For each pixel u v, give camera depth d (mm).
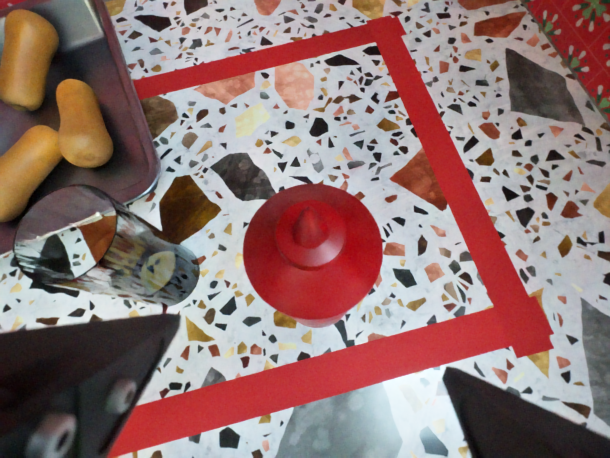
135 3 533
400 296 347
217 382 328
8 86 423
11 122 460
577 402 304
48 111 463
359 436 305
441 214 376
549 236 360
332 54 471
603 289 338
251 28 498
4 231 400
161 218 395
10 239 331
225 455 306
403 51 465
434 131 415
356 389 318
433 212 378
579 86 427
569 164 389
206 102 453
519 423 72
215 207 396
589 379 310
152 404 324
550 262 350
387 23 485
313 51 475
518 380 313
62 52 501
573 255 352
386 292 349
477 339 328
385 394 316
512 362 319
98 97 467
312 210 130
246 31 497
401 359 325
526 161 394
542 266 349
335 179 400
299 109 440
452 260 357
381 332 336
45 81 458
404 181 394
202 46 491
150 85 470
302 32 489
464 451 296
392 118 426
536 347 322
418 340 331
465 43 464
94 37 504
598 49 394
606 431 295
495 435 78
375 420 309
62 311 362
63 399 51
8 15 426
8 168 375
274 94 451
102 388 61
